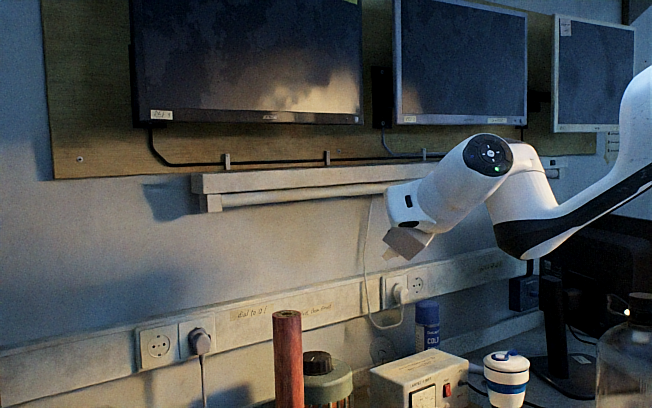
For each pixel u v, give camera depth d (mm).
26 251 894
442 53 1227
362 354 1349
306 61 1002
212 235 1090
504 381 1103
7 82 862
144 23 793
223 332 1083
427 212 875
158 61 811
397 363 1155
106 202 965
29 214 893
